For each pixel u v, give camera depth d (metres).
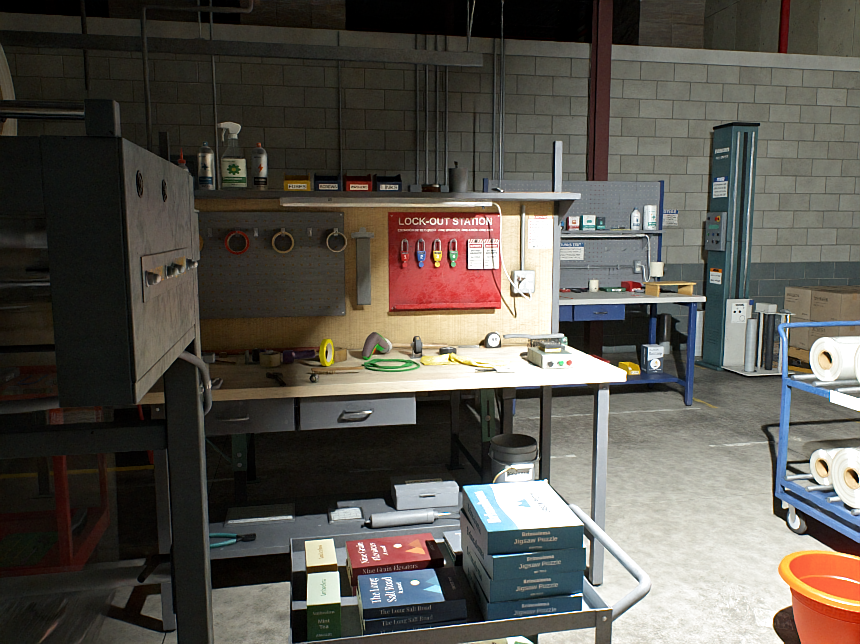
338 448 4.676
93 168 0.642
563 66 7.621
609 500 3.786
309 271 3.126
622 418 5.396
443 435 4.963
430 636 1.355
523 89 7.568
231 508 3.104
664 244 8.121
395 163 7.402
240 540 2.811
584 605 1.501
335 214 3.116
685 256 8.194
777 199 8.333
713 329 7.249
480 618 1.452
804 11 9.500
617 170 7.894
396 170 7.418
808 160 8.347
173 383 1.081
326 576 1.467
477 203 3.061
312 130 7.194
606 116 7.311
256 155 2.873
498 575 1.405
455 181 3.042
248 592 2.840
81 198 0.643
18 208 0.634
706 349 7.390
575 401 5.919
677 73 7.886
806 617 2.352
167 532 2.508
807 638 2.372
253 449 4.049
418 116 7.386
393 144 7.372
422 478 3.244
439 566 1.576
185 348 1.078
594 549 2.854
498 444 3.338
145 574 1.081
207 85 6.944
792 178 8.336
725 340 7.101
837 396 3.033
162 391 2.412
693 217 8.151
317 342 3.189
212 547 2.738
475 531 1.512
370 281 3.146
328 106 7.195
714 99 8.013
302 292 3.132
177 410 1.088
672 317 8.261
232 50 4.330
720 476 4.147
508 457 3.168
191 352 1.080
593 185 6.055
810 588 2.298
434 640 1.358
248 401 2.495
